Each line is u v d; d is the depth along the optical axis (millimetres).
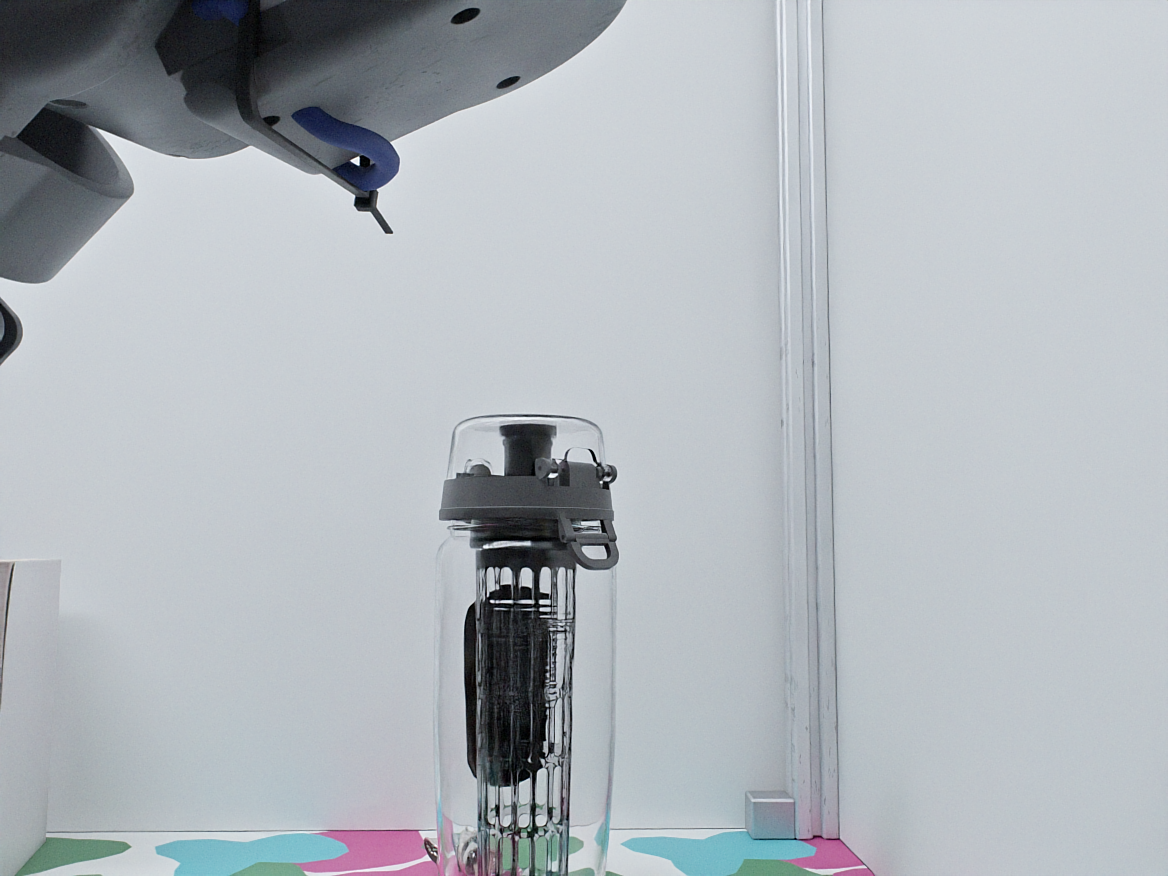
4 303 289
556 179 767
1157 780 333
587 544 482
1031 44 425
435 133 768
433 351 751
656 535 743
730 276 764
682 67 780
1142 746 341
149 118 259
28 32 210
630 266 762
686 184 770
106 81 231
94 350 742
